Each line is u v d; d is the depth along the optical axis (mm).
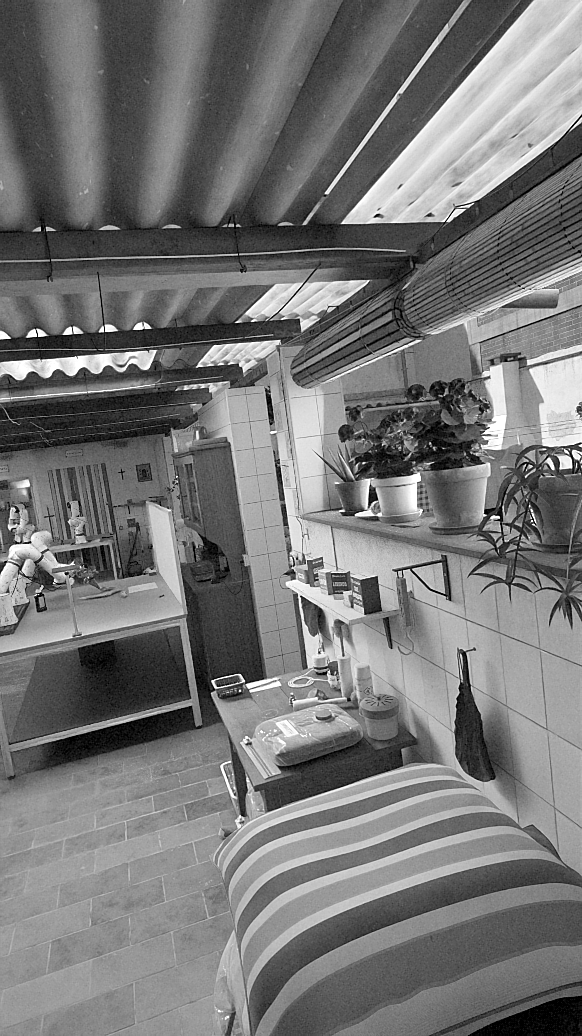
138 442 10493
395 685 2254
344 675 2465
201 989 2076
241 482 4452
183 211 1649
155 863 2775
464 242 1522
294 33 969
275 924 983
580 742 1323
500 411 8961
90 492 10412
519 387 8870
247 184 1556
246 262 1691
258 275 1840
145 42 954
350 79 1098
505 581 1255
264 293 2616
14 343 2893
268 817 1271
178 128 1242
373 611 2093
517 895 972
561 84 1229
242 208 1688
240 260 1682
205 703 4551
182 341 3122
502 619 1531
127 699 4215
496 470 3525
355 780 2098
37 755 4054
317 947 915
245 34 983
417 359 11809
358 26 990
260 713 2472
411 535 1938
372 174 1481
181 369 4614
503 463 3547
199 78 1118
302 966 896
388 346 1984
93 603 4787
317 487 3040
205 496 4480
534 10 1022
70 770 3781
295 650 4658
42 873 2813
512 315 8868
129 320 2795
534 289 1359
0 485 11746
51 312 2493
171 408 7561
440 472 1813
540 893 978
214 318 3221
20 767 3913
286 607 4615
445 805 1204
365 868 1060
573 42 1092
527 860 1035
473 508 1835
